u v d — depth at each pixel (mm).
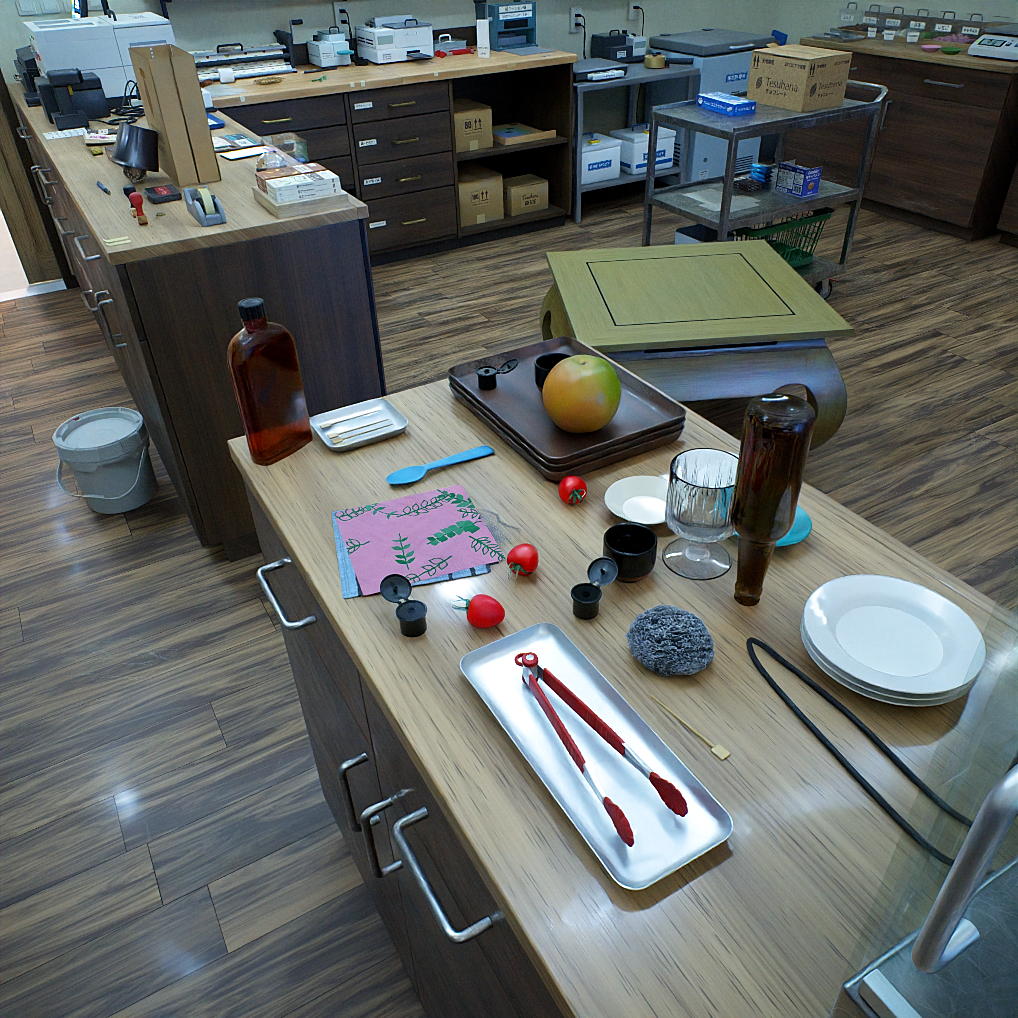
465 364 1269
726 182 3114
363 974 1479
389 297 3978
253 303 1036
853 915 620
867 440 2840
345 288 2168
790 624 864
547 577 934
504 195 4623
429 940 1074
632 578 905
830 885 638
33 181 3886
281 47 3975
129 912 1583
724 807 695
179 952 1520
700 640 804
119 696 2015
